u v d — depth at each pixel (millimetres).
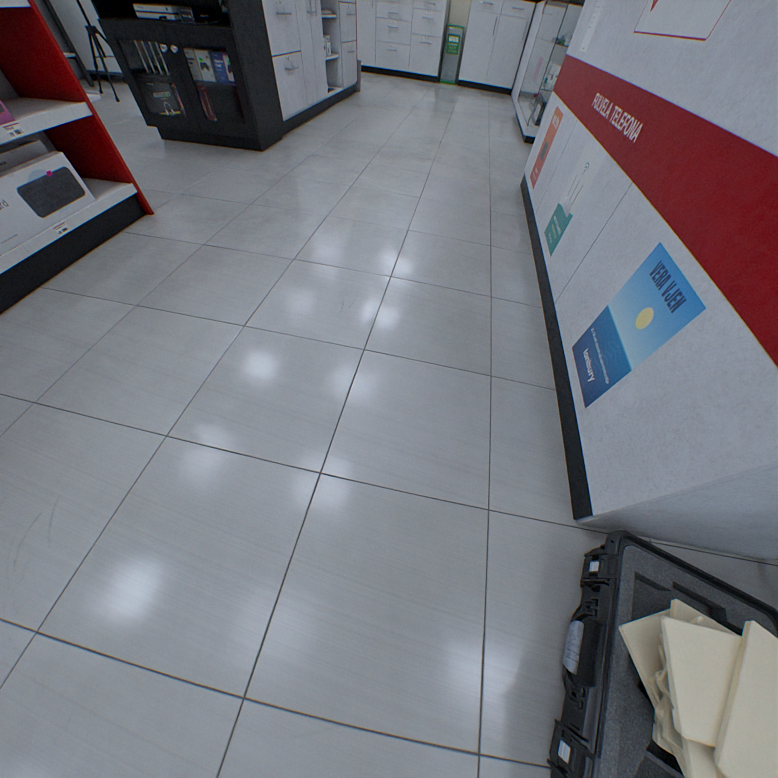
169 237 1240
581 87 1136
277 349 925
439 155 2167
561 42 2339
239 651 512
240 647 515
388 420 817
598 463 644
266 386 843
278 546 617
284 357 909
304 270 1172
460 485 731
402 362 940
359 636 543
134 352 870
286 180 1667
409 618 567
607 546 553
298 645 527
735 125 443
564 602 602
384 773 441
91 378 805
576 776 370
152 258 1144
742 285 397
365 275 1186
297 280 1132
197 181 1580
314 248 1271
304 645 527
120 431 725
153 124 1831
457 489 725
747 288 389
